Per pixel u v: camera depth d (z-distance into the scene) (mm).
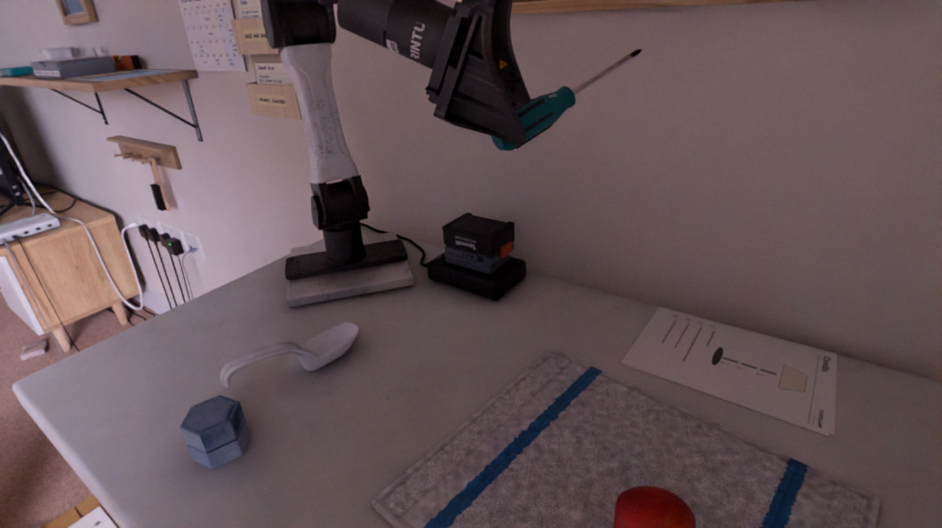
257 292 800
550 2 648
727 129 596
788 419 498
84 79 1149
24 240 1717
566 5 637
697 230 664
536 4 660
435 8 438
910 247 534
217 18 1096
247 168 1278
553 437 492
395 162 951
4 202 2142
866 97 508
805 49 522
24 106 2212
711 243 659
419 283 798
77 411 567
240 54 1097
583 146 713
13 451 1466
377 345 653
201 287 1776
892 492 419
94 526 1204
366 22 445
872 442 468
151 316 2131
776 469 444
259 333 693
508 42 481
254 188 1295
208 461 477
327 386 585
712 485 433
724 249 652
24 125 2325
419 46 444
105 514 1233
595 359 603
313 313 733
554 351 616
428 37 438
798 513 404
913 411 499
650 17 598
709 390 542
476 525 412
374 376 597
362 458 486
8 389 1731
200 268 1715
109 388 601
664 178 663
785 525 396
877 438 472
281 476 471
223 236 1512
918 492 418
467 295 756
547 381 567
